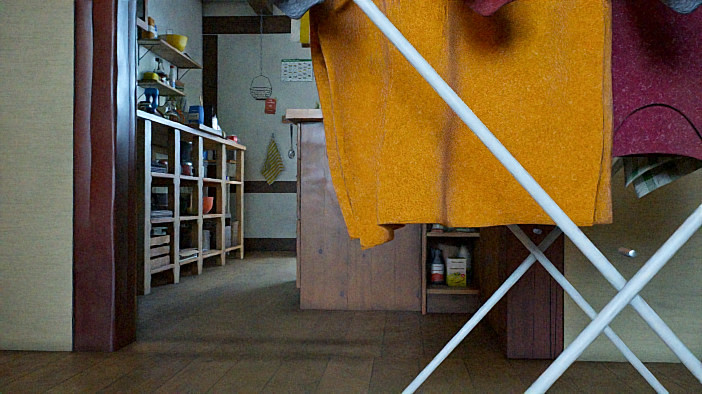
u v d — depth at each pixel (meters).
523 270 1.260
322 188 3.363
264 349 2.465
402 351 2.442
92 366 2.205
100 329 2.418
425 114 0.928
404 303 3.335
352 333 2.766
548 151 0.944
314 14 0.973
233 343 2.565
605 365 2.245
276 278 4.668
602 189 0.987
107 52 2.421
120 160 2.460
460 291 3.238
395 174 0.910
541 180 0.943
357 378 2.071
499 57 0.966
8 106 2.442
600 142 0.933
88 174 2.423
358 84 0.997
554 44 0.946
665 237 2.292
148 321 3.016
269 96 6.928
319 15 0.979
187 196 4.980
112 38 2.420
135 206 2.603
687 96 1.014
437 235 3.230
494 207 0.963
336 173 1.047
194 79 6.918
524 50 0.947
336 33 0.949
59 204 2.428
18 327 2.436
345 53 0.974
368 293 3.347
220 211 5.491
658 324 0.755
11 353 2.384
